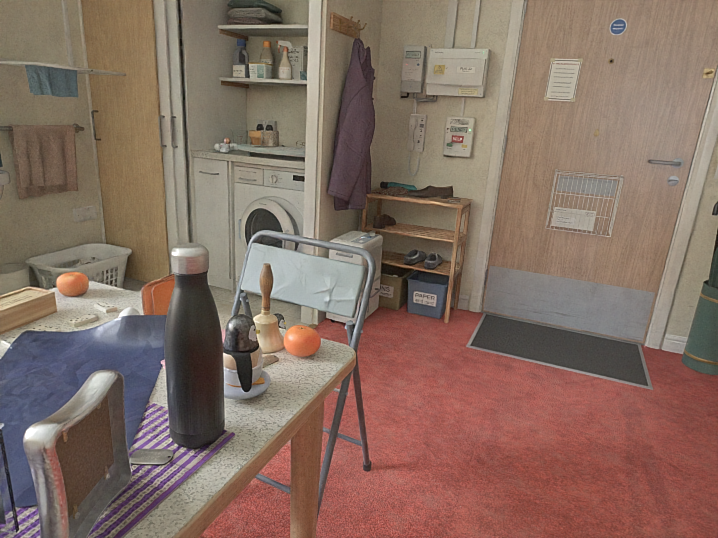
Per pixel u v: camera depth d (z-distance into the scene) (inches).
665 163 99.37
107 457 21.16
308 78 97.06
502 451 72.70
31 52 108.38
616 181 105.75
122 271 122.17
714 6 92.48
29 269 116.10
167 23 110.61
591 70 102.63
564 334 114.65
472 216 119.98
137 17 110.57
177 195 122.05
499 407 83.86
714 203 100.04
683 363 103.87
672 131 99.77
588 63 102.53
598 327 114.84
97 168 126.98
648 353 107.97
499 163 113.95
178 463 24.03
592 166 106.98
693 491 67.23
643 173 103.56
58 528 17.75
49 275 120.89
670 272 105.66
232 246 124.05
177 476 23.20
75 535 19.23
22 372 31.02
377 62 118.90
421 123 118.21
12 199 109.90
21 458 23.73
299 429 36.45
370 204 129.87
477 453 71.91
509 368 97.44
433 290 117.61
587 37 101.47
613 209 107.36
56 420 17.36
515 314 121.83
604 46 100.71
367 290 53.28
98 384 19.87
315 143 99.99
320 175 102.09
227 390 28.83
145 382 30.79
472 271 123.45
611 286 111.50
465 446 73.28
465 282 124.90
